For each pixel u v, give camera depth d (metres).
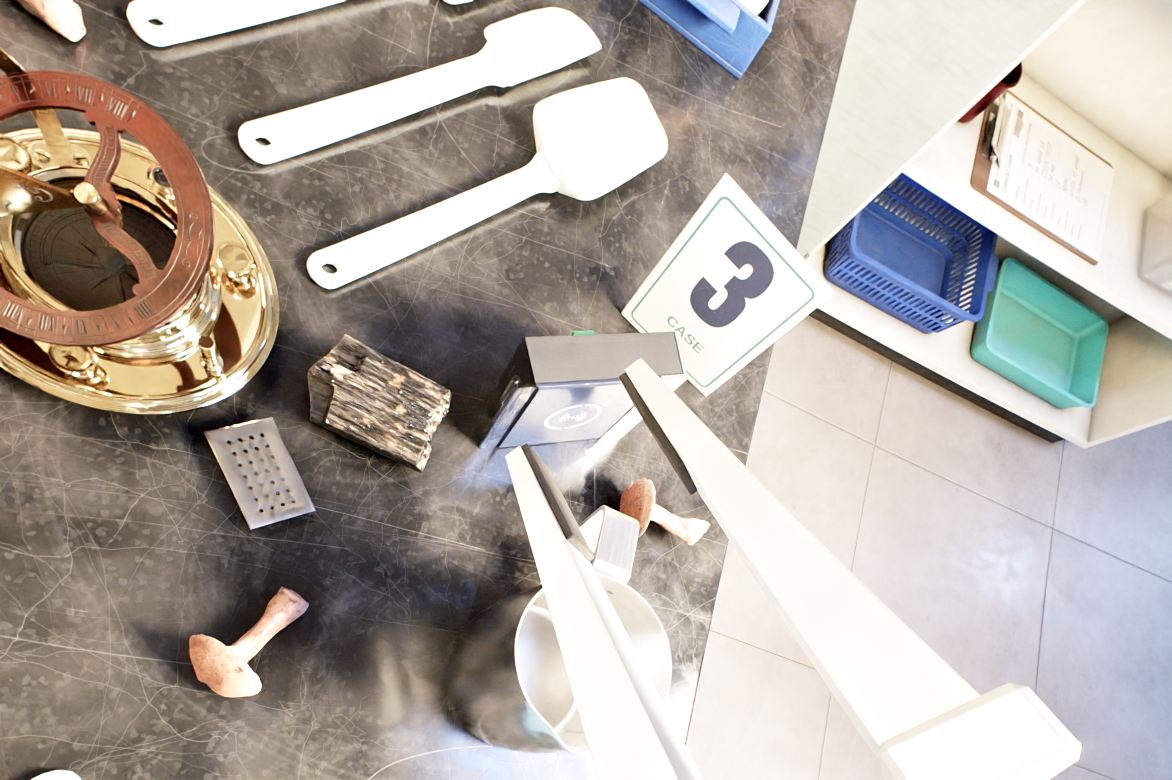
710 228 0.364
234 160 0.370
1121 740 1.854
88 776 0.310
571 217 0.442
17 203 0.274
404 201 0.401
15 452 0.317
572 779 0.390
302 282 0.373
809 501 1.602
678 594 0.434
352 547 0.362
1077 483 1.939
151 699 0.322
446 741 0.367
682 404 0.150
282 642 0.344
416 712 0.363
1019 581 1.811
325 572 0.356
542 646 0.393
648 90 0.477
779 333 0.390
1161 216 1.499
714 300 0.397
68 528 0.320
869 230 1.633
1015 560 1.817
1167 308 1.469
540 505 0.158
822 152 1.227
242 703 0.334
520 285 0.422
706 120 0.492
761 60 0.517
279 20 0.389
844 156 1.225
